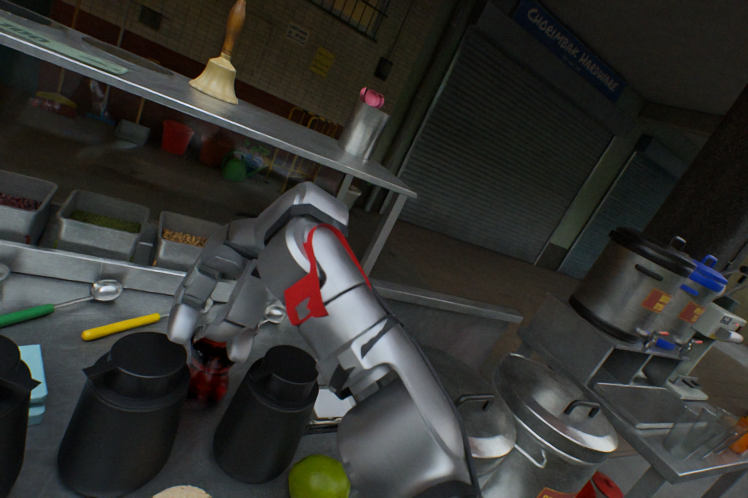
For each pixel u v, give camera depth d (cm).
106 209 70.4
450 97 527.2
